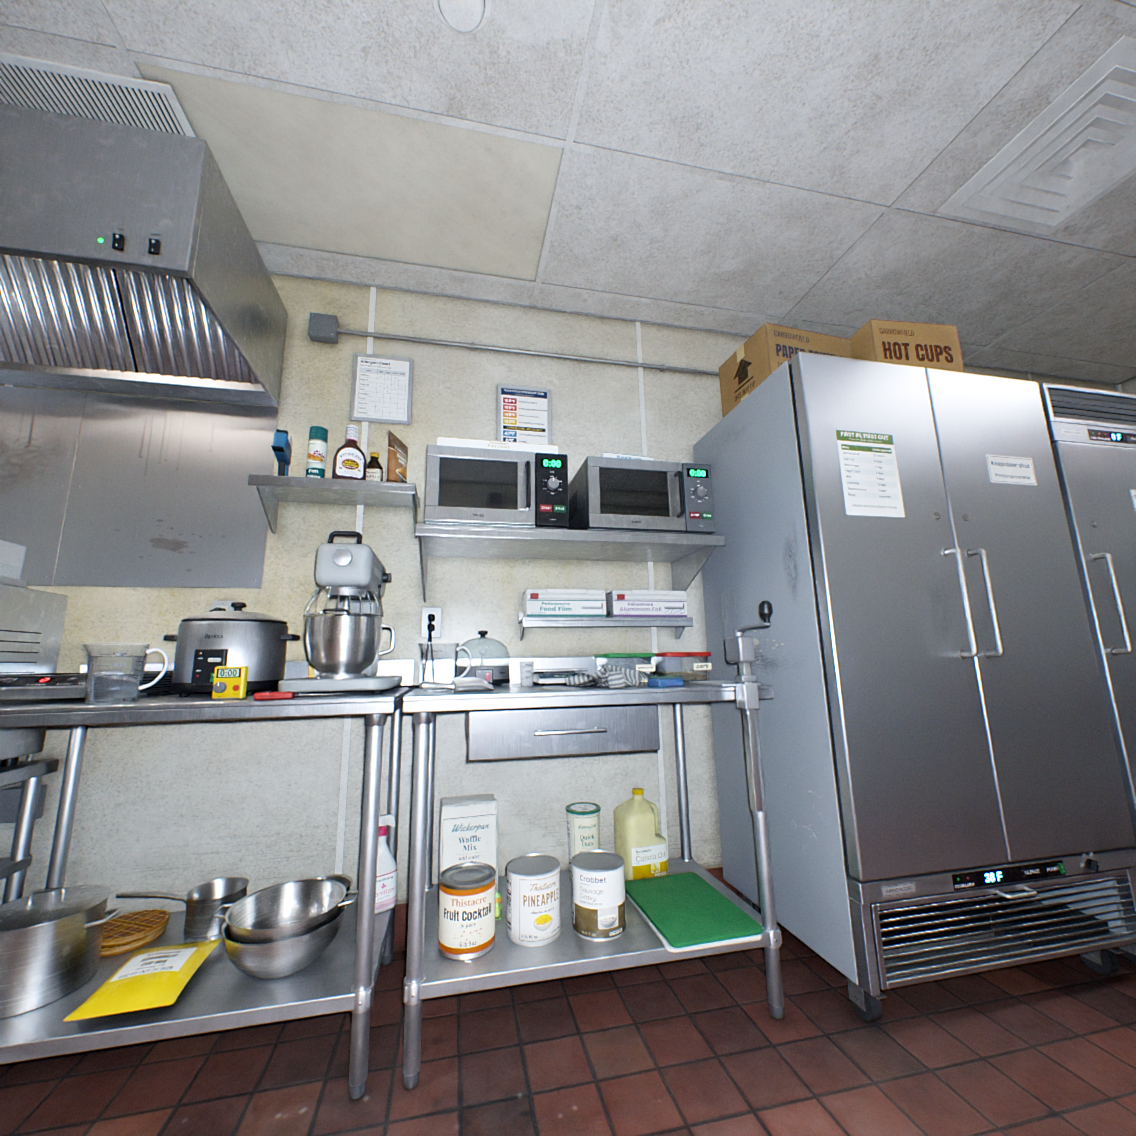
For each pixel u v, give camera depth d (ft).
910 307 7.767
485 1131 3.482
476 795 5.836
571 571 6.963
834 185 5.738
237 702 3.972
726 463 6.646
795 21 4.252
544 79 4.637
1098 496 5.823
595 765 6.537
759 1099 3.696
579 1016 4.594
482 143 5.204
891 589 4.968
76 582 5.690
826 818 4.742
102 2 4.042
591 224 6.190
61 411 5.984
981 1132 3.410
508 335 7.441
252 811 5.643
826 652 4.802
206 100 4.764
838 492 5.052
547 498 5.593
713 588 6.908
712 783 6.822
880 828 4.463
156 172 4.364
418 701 4.256
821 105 4.903
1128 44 4.421
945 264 6.924
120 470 5.999
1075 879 4.821
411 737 6.134
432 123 5.002
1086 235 6.487
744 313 7.808
